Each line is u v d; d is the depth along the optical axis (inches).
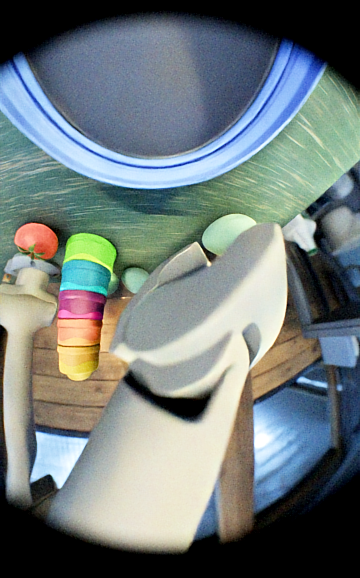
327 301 28.84
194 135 2.54
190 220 6.19
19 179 2.63
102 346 19.47
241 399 17.79
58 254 7.50
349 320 7.55
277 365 21.92
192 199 4.96
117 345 2.17
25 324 5.91
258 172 3.53
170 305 2.11
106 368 18.14
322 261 38.94
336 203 14.36
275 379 20.50
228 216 5.14
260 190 4.28
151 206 5.20
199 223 6.42
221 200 4.98
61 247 6.88
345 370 19.99
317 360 23.08
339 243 15.97
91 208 4.79
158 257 9.58
